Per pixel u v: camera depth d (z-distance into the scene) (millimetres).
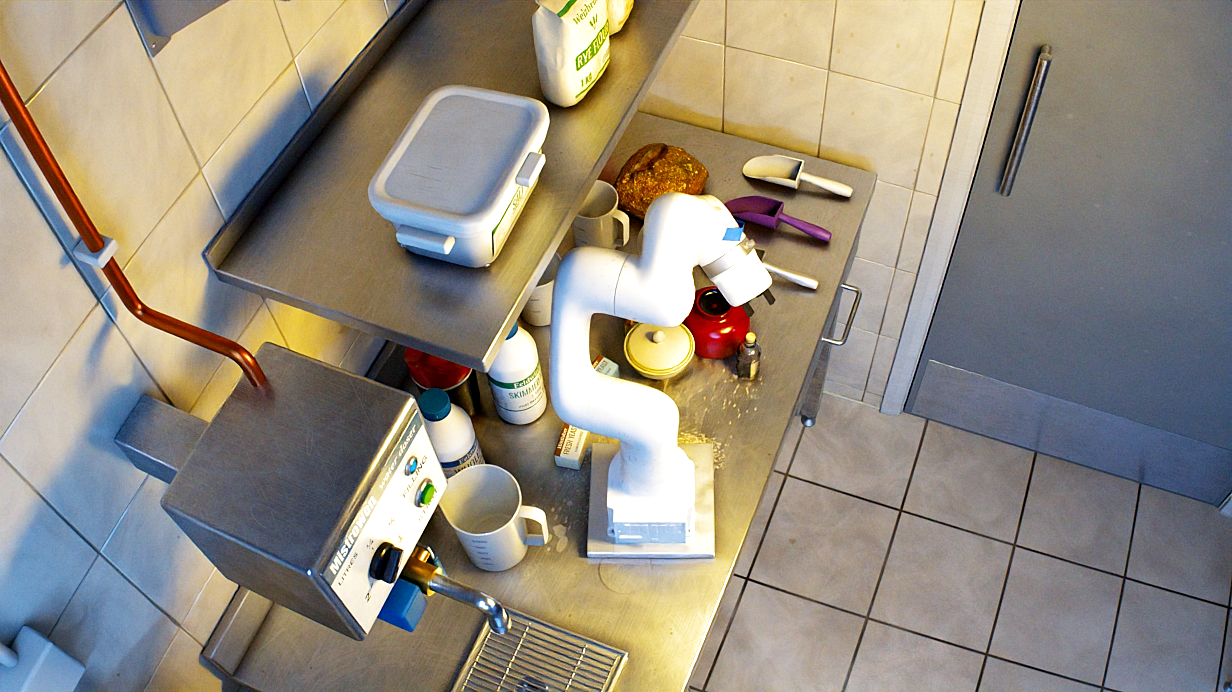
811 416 2698
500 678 1480
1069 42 1698
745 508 1640
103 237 1012
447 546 1624
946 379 2562
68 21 911
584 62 1327
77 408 1078
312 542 986
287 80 1287
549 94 1363
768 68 2025
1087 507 2555
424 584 1190
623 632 1530
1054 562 2475
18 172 911
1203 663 2278
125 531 1211
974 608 2422
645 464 1471
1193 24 1559
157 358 1196
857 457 2684
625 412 1410
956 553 2510
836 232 1957
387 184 1173
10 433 984
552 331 1370
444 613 1558
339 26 1358
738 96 2114
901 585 2471
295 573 980
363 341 1680
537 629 1523
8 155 892
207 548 1076
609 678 1479
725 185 2038
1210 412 2255
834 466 2673
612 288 1302
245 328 1361
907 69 1891
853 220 1973
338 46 1370
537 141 1204
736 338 1778
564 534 1629
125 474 1188
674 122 2146
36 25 874
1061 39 1701
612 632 1531
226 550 1039
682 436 1722
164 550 1300
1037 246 2099
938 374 2559
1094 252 2044
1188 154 1761
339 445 1048
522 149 1189
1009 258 2160
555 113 1371
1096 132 1818
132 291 1068
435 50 1461
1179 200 1848
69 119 954
